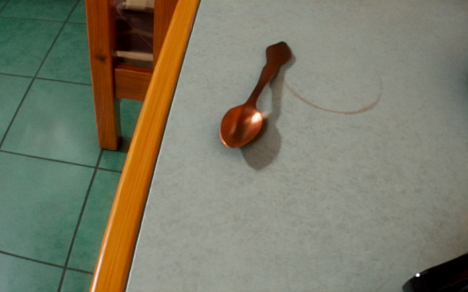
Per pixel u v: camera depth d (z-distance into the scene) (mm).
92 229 1253
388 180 294
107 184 1346
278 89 332
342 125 318
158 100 313
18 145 1391
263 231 263
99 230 1254
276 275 247
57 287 1138
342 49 369
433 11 430
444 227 276
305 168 293
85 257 1201
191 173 281
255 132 297
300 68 349
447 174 303
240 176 284
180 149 291
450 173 304
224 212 268
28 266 1160
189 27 364
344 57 363
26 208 1264
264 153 296
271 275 247
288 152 299
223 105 317
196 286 239
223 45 355
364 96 339
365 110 330
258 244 258
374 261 258
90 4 1038
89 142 1429
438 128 329
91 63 1172
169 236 255
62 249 1205
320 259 256
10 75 1570
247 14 383
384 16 409
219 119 309
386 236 269
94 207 1295
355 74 352
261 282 244
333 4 408
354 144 309
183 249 251
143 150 287
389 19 407
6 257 1165
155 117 304
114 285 233
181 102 315
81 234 1240
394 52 377
